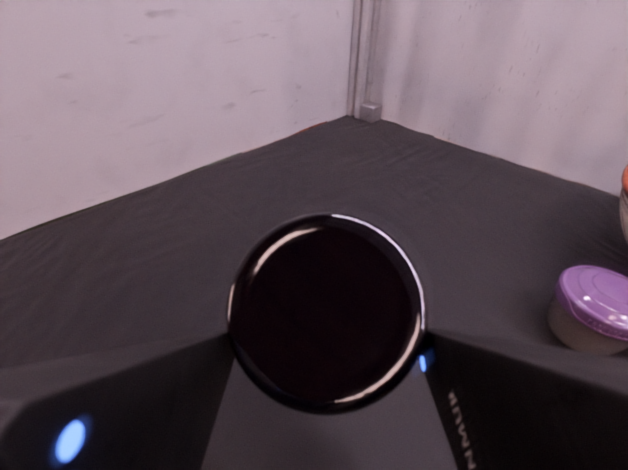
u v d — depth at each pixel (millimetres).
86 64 431
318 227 127
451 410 94
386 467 252
